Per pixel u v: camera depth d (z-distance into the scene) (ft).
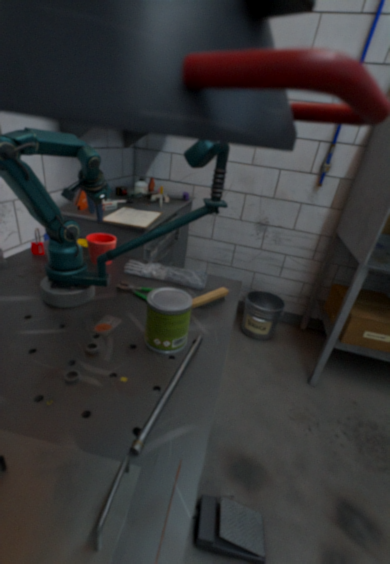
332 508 3.972
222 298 3.024
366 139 5.772
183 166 6.912
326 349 5.514
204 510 3.540
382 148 4.987
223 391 5.544
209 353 2.294
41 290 2.621
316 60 0.352
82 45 0.453
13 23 0.487
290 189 6.525
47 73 0.458
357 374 6.445
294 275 7.383
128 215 4.790
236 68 0.399
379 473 4.496
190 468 1.485
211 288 3.284
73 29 0.456
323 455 4.628
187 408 1.807
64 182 4.824
